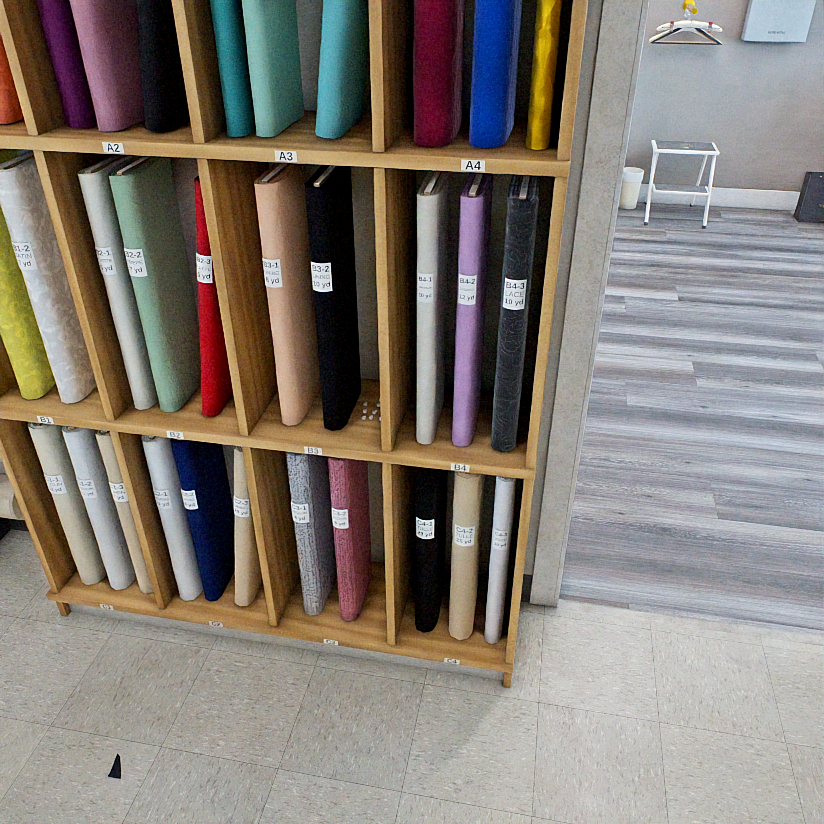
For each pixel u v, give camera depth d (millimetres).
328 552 2085
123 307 1644
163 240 1630
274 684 2023
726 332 3710
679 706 1962
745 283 4200
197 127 1333
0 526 2485
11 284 1691
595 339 1746
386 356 1517
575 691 2001
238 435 1705
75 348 1774
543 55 1210
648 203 4961
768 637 2147
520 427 1726
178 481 1944
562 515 2049
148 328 1657
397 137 1377
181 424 1742
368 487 2022
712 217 5113
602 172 1540
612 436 2976
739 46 4766
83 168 1543
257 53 1293
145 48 1318
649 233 4862
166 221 1635
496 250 1662
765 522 2553
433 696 1990
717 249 4626
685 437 2969
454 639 2022
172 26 1335
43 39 1387
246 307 1613
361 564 2038
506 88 1262
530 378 1822
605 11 1384
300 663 2080
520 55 1440
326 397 1669
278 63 1350
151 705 1971
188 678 2040
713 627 2177
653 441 2947
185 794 1771
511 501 1738
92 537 2126
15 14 1311
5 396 1847
